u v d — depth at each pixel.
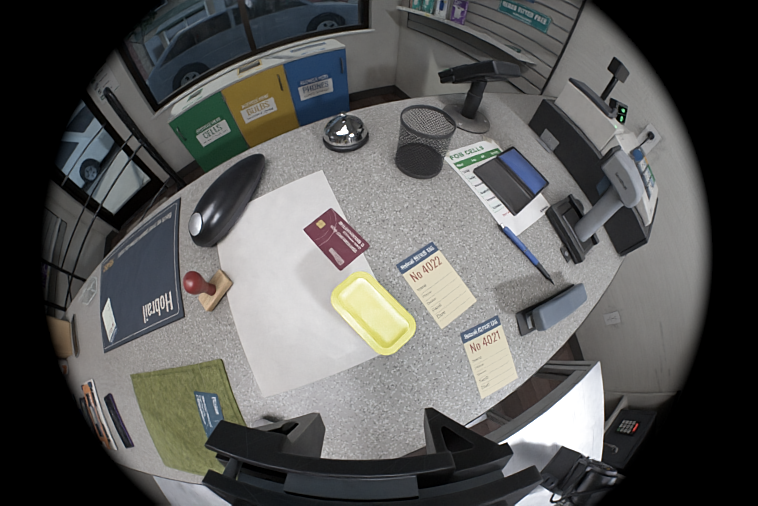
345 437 0.228
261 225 0.326
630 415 0.381
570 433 0.234
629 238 0.277
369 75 1.589
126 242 0.310
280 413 0.235
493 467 0.056
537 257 0.317
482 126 0.415
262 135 1.402
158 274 0.289
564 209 0.341
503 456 0.056
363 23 1.090
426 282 0.302
